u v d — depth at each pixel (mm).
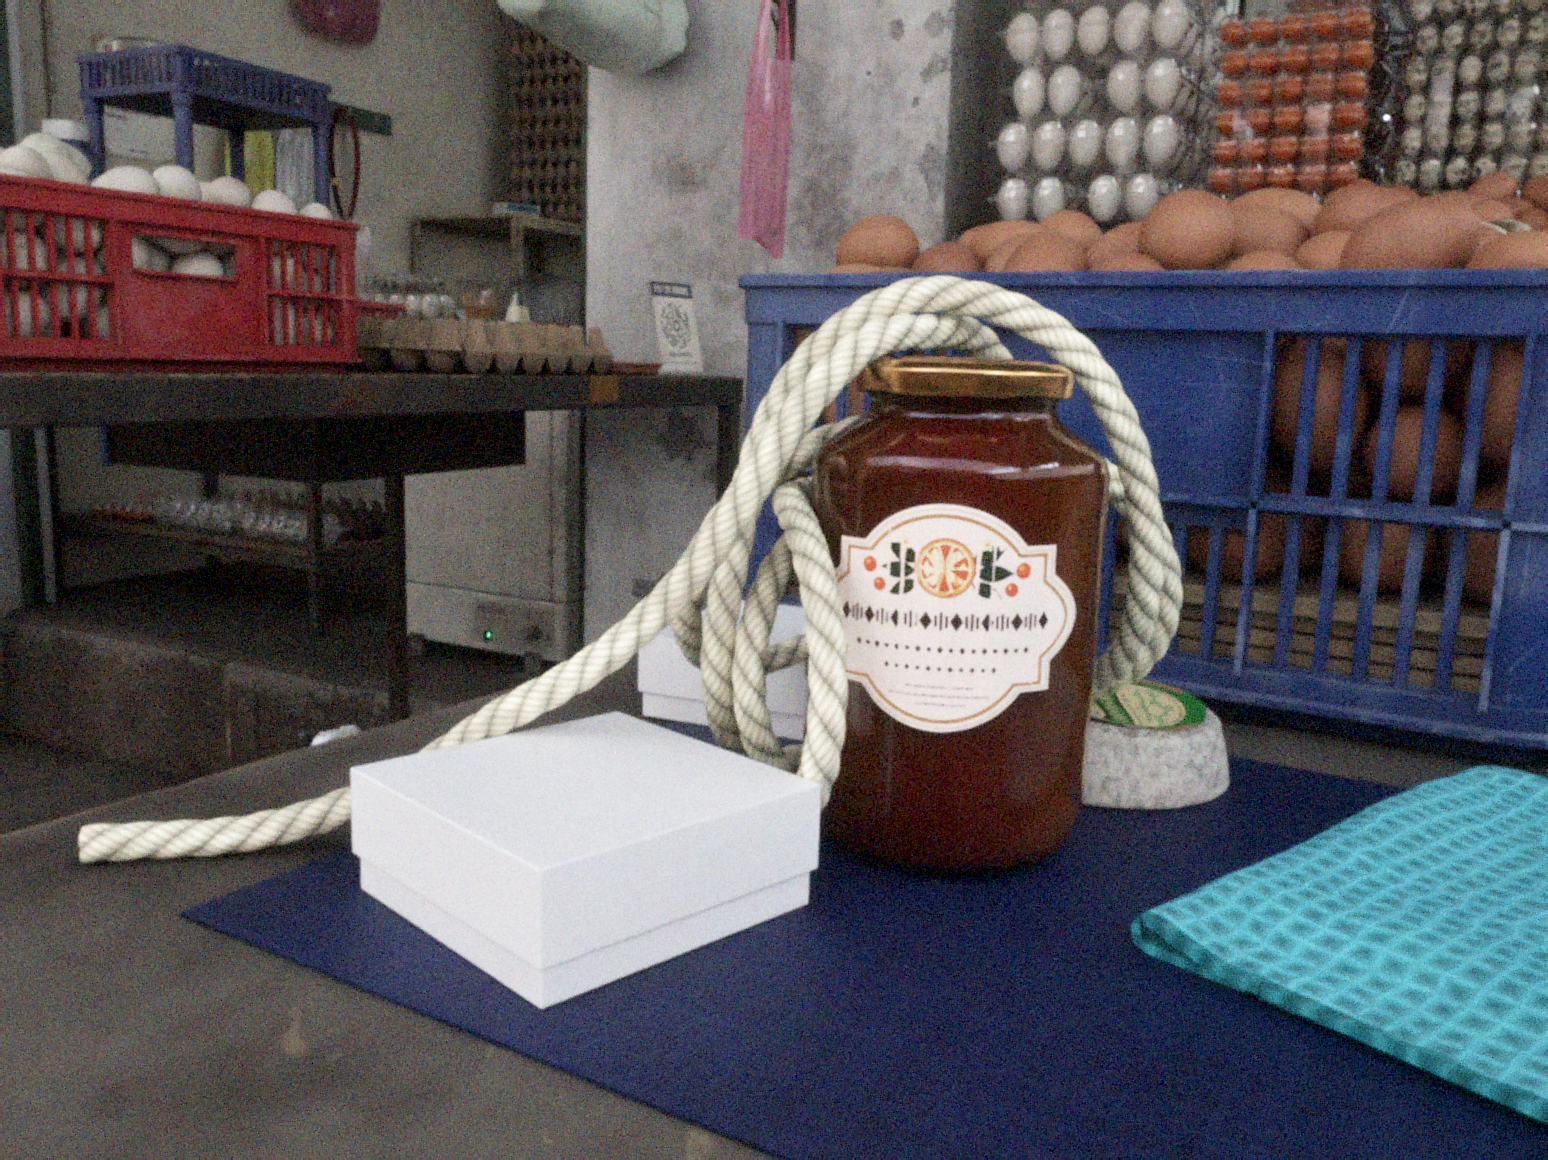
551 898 282
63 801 2560
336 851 376
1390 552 530
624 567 2123
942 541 341
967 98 1822
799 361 378
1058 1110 255
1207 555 559
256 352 1200
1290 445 539
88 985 294
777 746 397
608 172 2032
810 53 1848
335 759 459
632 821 309
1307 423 521
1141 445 378
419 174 4135
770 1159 238
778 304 632
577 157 4187
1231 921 325
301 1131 242
